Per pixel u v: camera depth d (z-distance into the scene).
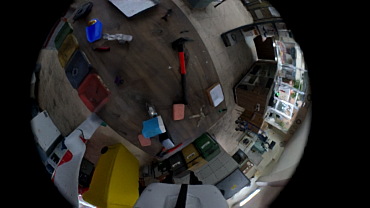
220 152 1.338
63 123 0.782
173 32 0.274
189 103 0.424
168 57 0.314
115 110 0.331
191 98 0.416
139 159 1.663
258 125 1.504
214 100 0.438
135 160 1.516
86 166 1.071
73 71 0.189
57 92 0.571
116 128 0.362
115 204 0.345
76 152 0.154
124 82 0.302
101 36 0.192
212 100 0.405
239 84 1.533
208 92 0.389
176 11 0.228
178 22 0.257
